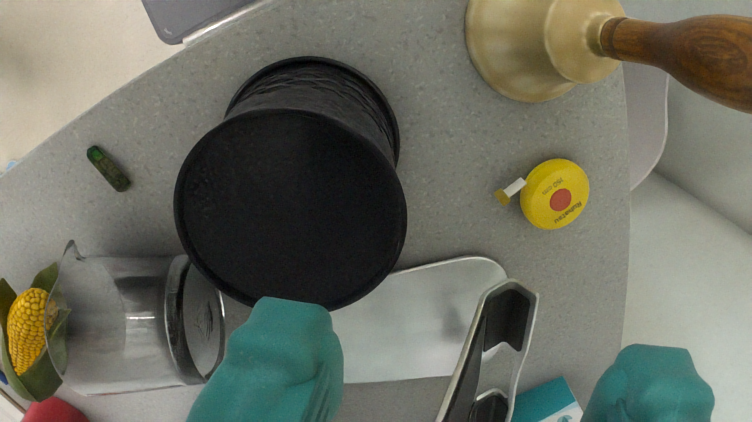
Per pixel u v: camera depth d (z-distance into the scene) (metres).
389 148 0.152
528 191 0.215
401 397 0.316
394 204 0.130
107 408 0.307
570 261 0.260
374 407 0.320
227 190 0.122
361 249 0.138
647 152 0.672
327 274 0.141
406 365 0.286
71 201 0.202
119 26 0.872
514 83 0.184
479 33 0.174
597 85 0.200
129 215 0.211
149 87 0.178
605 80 0.198
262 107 0.109
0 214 0.199
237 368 0.054
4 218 0.201
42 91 0.913
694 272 0.510
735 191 0.521
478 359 0.187
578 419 0.284
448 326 0.270
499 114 0.204
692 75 0.079
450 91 0.196
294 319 0.060
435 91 0.195
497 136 0.210
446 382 0.311
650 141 0.668
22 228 0.206
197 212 0.125
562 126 0.210
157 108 0.184
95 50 0.890
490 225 0.238
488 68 0.183
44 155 0.186
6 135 0.952
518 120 0.207
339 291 0.146
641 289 0.537
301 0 0.168
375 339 0.269
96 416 0.315
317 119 0.110
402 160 0.212
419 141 0.208
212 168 0.118
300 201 0.126
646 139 0.680
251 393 0.050
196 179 0.119
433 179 0.219
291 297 0.145
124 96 0.178
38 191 0.196
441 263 0.242
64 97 0.936
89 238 0.216
